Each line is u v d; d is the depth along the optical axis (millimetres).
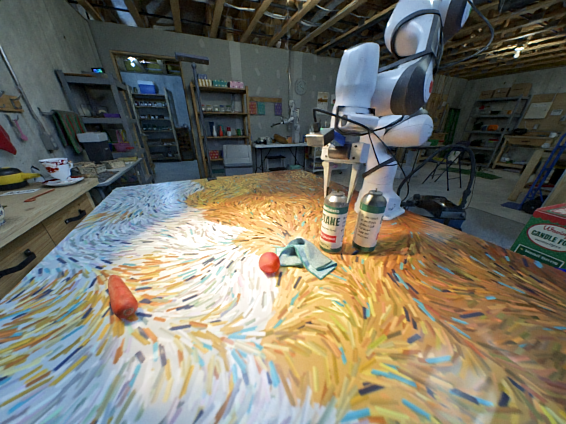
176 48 2903
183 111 5723
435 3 471
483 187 3644
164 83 5293
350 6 2198
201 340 339
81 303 407
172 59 2968
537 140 4393
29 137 1283
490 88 5225
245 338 343
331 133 378
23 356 313
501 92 4789
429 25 431
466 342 337
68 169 962
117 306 358
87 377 288
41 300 413
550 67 4302
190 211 837
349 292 438
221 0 2097
